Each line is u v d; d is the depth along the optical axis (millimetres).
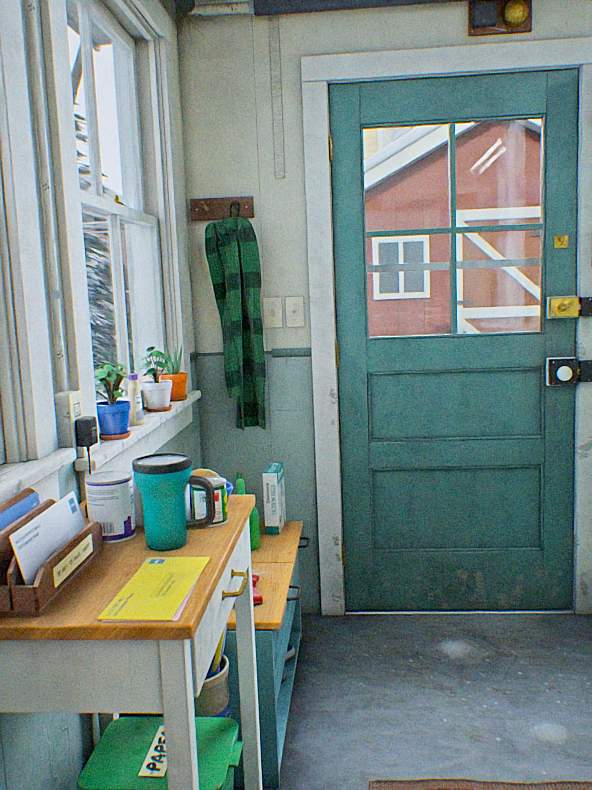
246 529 1577
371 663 2617
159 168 2535
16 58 1373
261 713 1954
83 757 1652
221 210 2830
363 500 2963
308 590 3031
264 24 2742
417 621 2932
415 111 2744
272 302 2875
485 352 2845
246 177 2823
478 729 2203
